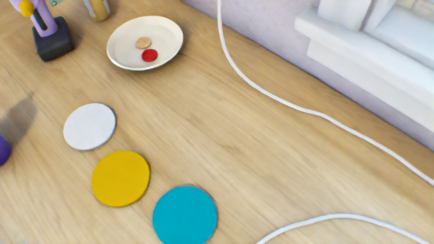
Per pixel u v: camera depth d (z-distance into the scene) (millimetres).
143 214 377
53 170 410
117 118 454
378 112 445
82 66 513
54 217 375
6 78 505
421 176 390
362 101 454
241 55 516
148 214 377
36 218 374
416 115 382
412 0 368
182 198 381
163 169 409
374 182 391
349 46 358
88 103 470
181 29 554
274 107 458
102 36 552
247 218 372
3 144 407
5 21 762
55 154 423
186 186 390
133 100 471
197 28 554
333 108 455
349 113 450
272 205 380
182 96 473
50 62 521
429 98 323
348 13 360
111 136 438
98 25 569
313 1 395
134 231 365
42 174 407
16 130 447
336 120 444
